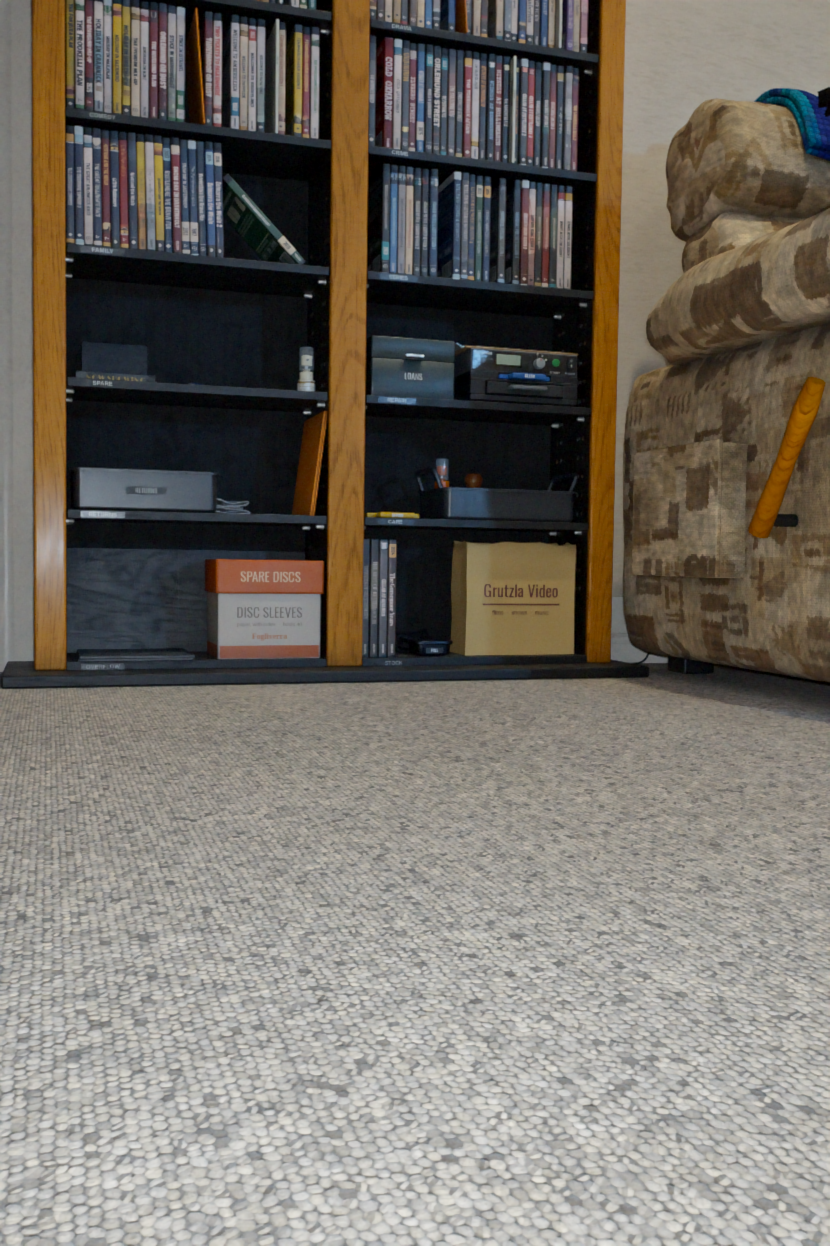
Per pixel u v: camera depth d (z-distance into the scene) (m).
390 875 0.710
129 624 1.914
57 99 1.694
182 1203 0.346
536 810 0.901
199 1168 0.366
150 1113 0.402
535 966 0.554
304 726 1.334
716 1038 0.473
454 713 1.467
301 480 1.951
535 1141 0.386
